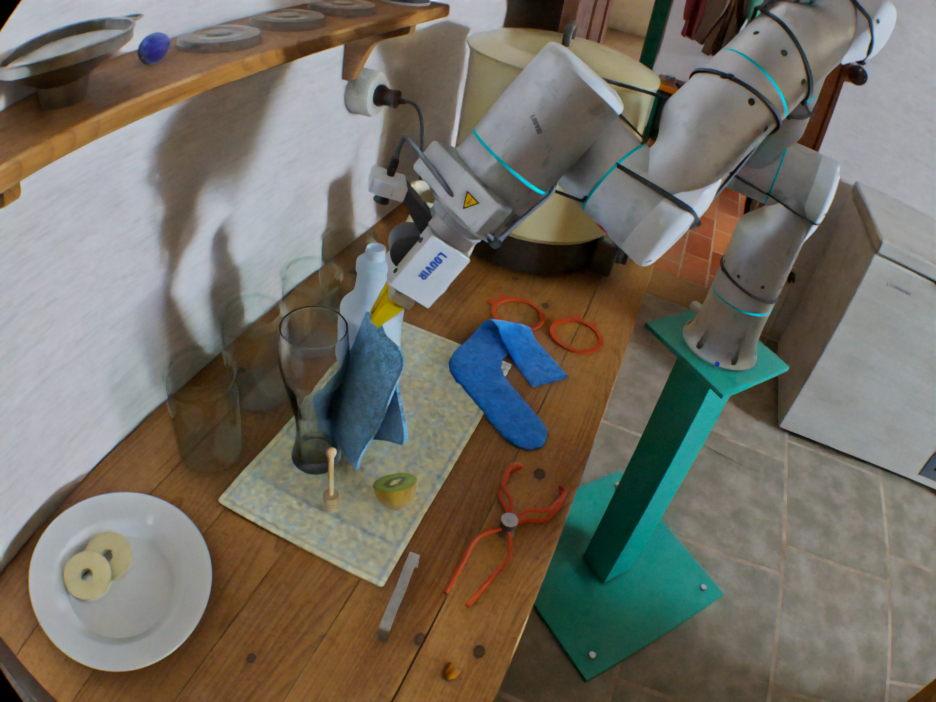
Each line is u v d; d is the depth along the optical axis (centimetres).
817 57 58.1
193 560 65.3
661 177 61.5
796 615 163.3
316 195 108.0
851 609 166.0
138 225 69.4
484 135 57.9
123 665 53.0
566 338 113.4
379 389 72.2
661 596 163.0
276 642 62.2
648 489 140.9
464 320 112.5
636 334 259.9
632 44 807.5
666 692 141.7
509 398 97.3
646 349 252.9
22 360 57.2
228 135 79.3
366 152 119.4
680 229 61.8
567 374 105.6
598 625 153.8
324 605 66.9
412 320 110.0
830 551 183.7
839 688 143.8
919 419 197.4
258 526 73.2
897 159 210.7
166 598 62.5
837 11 57.7
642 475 141.8
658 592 163.9
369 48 95.2
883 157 213.0
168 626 58.5
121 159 62.5
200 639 60.3
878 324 187.1
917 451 204.1
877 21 56.7
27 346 57.5
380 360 70.3
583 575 165.3
